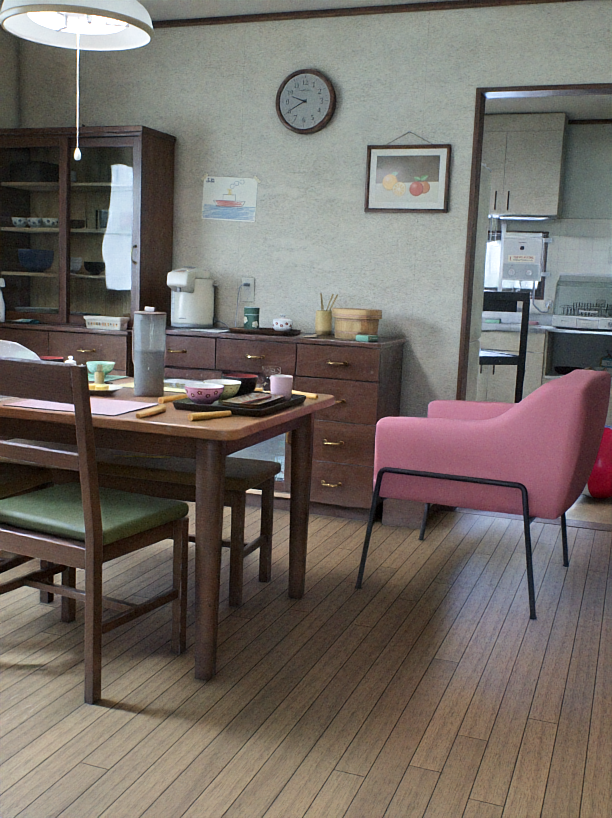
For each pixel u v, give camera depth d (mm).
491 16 4039
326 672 2519
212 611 2414
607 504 4642
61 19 2803
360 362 3991
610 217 6808
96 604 2246
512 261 6936
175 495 3018
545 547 3824
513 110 6533
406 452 3108
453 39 4108
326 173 4391
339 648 2687
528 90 4014
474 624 2921
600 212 6828
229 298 4651
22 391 2216
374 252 4354
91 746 2077
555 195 6595
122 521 2342
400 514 4049
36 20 2760
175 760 2032
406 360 4362
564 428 2886
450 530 4030
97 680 2280
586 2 3896
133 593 3078
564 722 2284
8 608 2897
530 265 6892
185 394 2799
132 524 2349
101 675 2444
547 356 6662
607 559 3689
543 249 7100
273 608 2991
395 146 4242
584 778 2025
